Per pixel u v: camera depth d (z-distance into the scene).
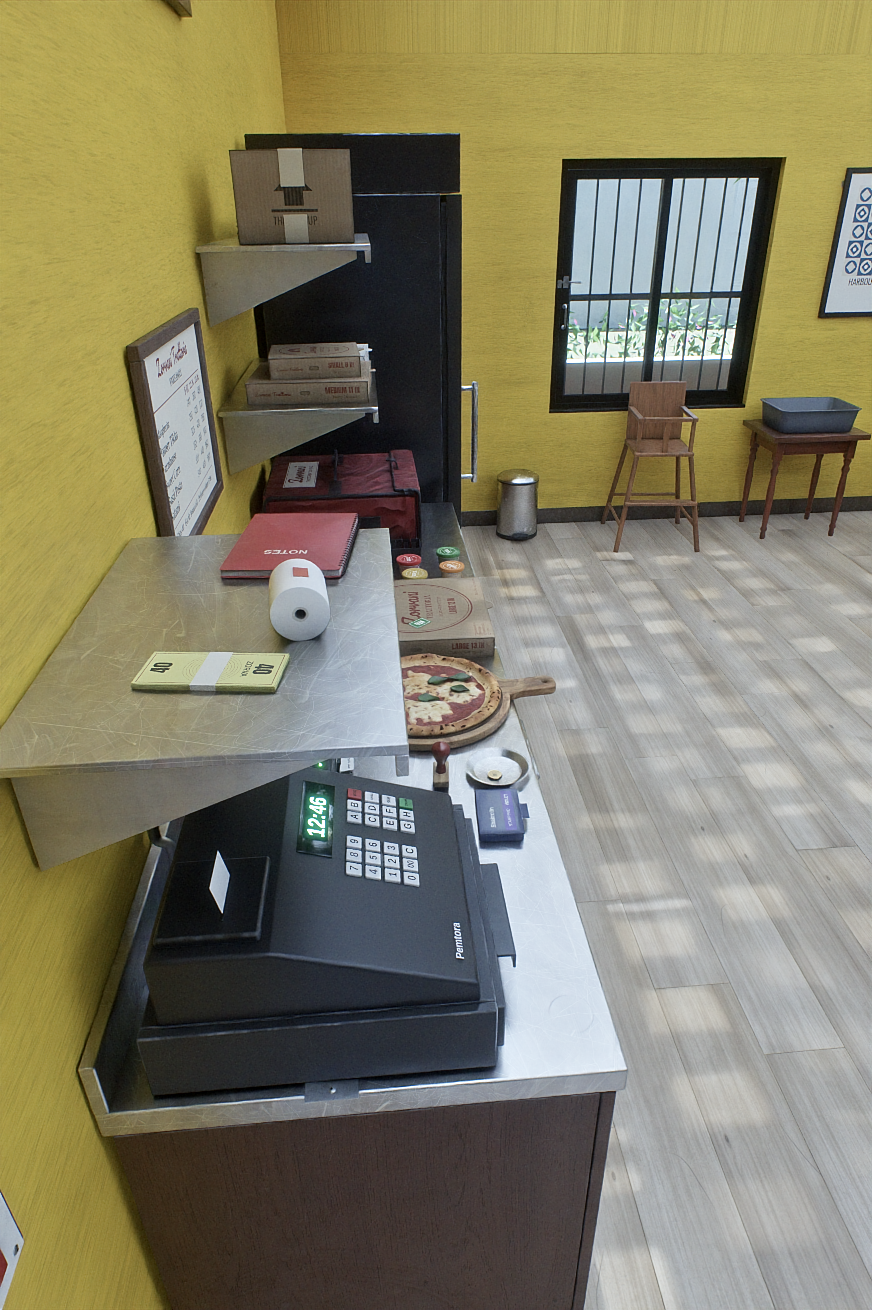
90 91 1.086
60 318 0.938
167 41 1.556
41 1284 0.766
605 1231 1.622
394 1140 0.973
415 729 1.502
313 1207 1.026
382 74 4.015
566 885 1.203
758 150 4.314
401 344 2.636
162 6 1.530
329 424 1.925
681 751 3.036
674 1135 1.788
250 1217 1.024
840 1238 1.607
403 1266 1.113
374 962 0.877
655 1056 1.954
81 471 0.980
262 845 0.989
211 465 1.698
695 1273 1.557
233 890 0.908
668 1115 1.827
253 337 2.533
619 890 2.426
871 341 4.842
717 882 2.451
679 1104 1.849
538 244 4.438
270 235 1.716
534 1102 0.961
